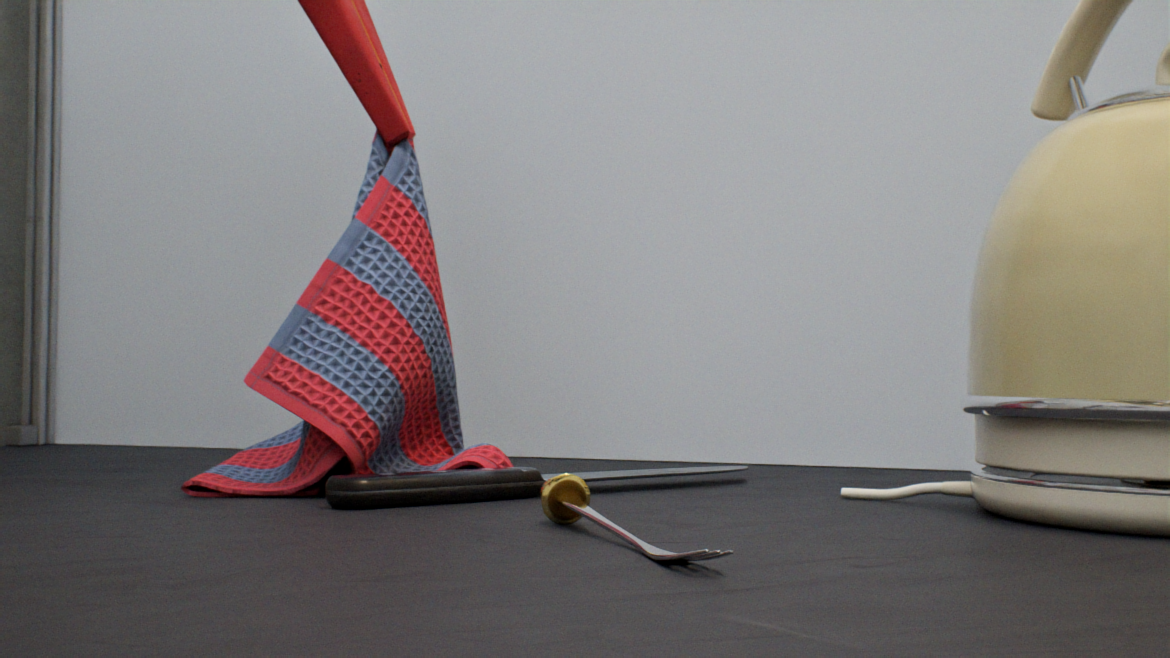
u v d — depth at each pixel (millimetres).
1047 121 890
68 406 1171
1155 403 527
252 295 1108
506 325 1025
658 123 987
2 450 1083
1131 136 562
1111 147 565
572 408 1003
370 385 686
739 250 962
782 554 474
